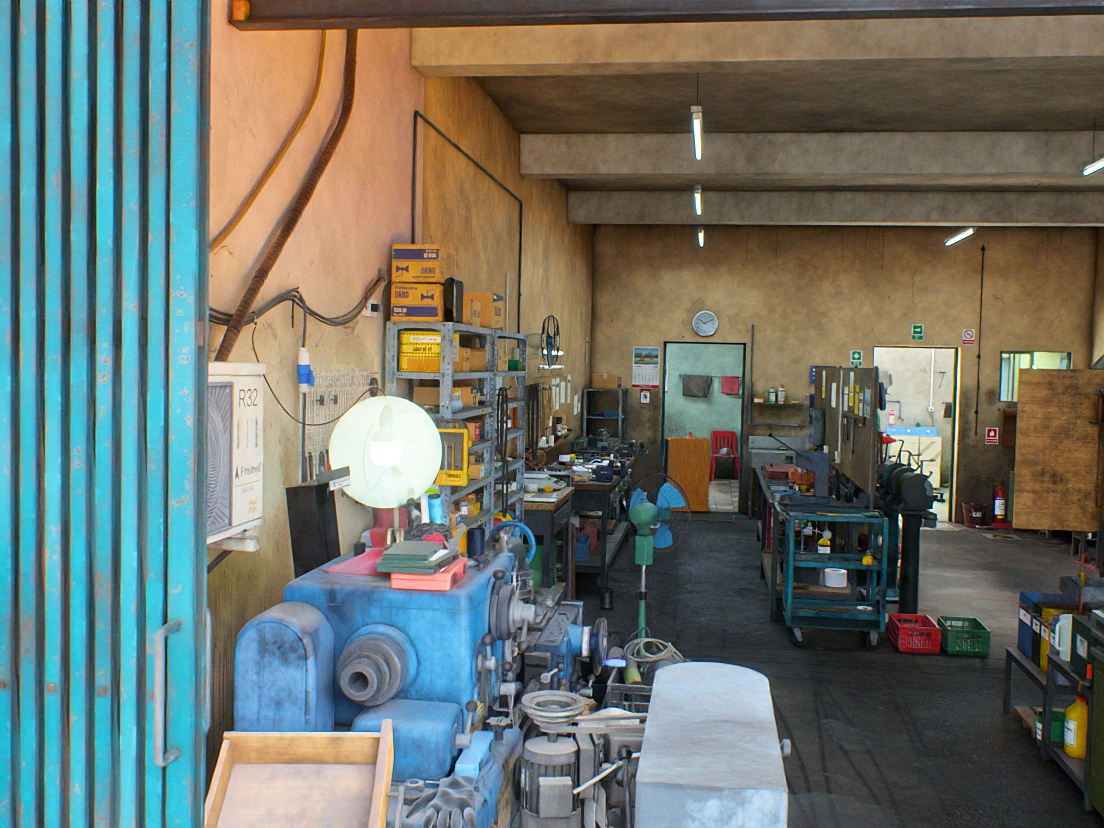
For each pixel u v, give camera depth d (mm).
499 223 7535
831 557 7381
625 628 7436
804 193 10572
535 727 3118
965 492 12902
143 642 1393
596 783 2320
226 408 2511
